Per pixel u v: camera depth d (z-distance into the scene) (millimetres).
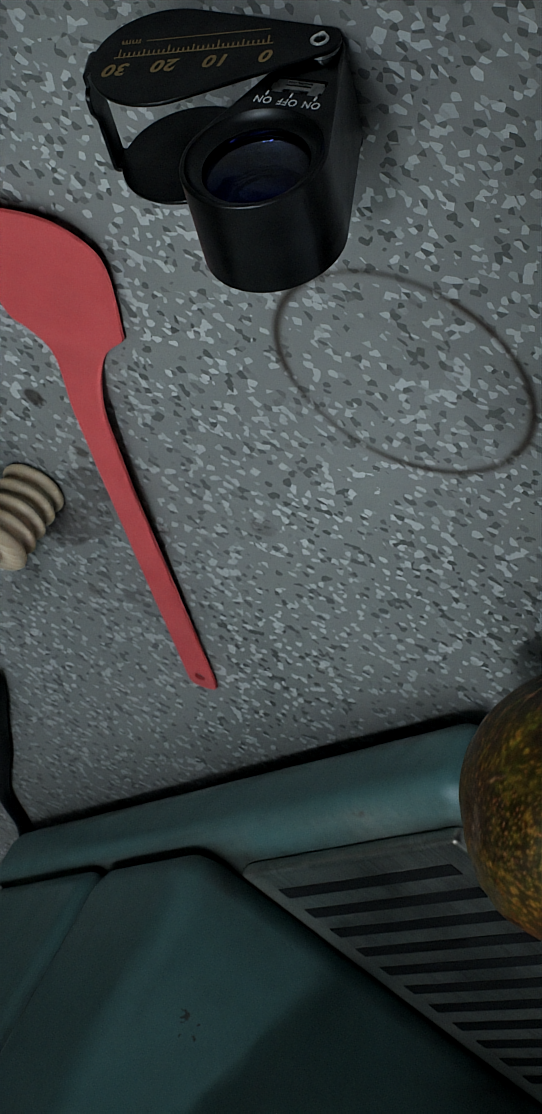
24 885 724
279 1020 608
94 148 408
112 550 554
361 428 446
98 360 472
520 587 469
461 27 333
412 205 376
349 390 436
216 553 527
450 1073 639
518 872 429
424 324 404
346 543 491
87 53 384
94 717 661
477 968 575
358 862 552
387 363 421
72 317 460
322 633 536
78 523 550
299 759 611
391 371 423
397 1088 626
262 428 466
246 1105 594
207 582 543
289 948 616
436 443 437
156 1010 585
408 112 356
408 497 460
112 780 701
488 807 437
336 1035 618
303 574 514
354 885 567
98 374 476
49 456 526
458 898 539
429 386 421
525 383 404
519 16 325
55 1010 612
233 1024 598
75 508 544
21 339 484
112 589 575
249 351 442
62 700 662
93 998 594
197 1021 592
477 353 404
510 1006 588
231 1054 595
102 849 681
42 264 446
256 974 607
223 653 575
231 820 604
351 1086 617
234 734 618
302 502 485
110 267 441
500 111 345
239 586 536
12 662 656
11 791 763
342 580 507
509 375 405
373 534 481
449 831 515
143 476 511
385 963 608
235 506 502
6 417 520
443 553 473
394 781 528
